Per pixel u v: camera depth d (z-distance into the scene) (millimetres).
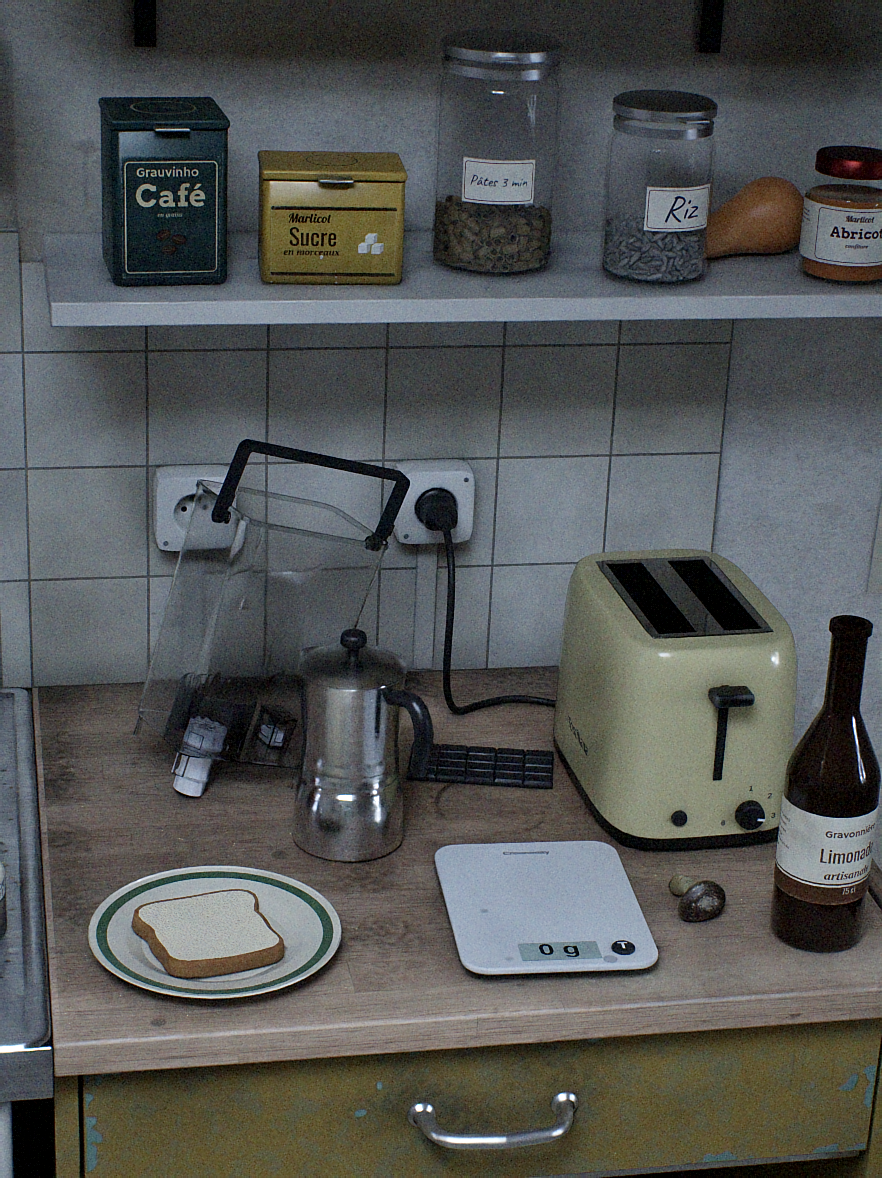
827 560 2279
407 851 1908
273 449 1882
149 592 2151
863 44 2084
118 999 1687
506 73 1868
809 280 1969
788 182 2019
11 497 2091
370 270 1887
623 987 1731
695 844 1920
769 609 1948
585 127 2066
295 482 2136
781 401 2204
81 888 1831
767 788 1917
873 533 2277
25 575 2122
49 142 1983
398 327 2097
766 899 1860
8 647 2146
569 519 2202
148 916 1754
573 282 1930
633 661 1875
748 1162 1838
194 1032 1652
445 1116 1743
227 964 1708
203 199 1845
